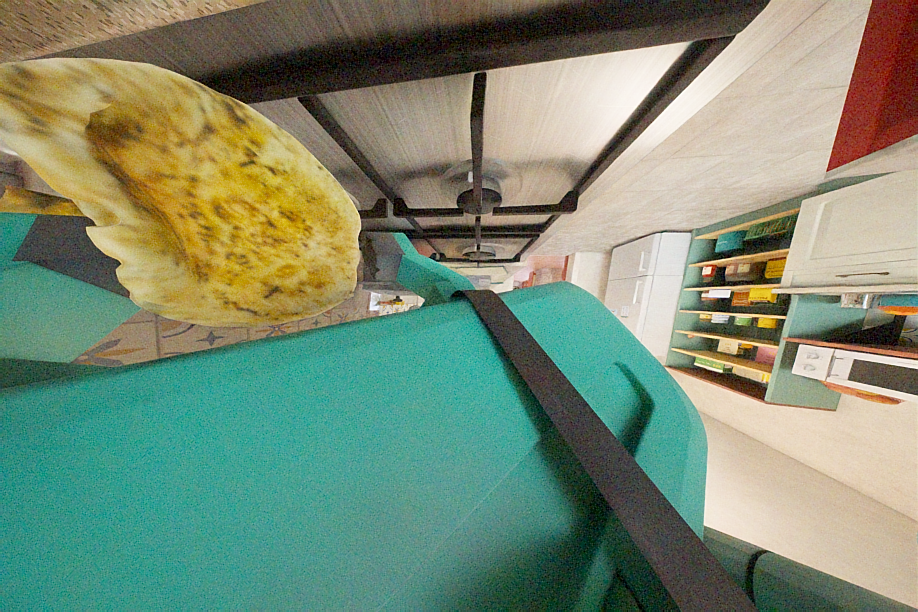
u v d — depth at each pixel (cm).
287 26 9.2
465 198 21.0
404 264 6.1
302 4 8.5
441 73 10.2
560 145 15.4
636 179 111.6
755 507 96.7
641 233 193.9
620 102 11.9
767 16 8.2
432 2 8.2
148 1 7.9
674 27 8.1
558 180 19.9
